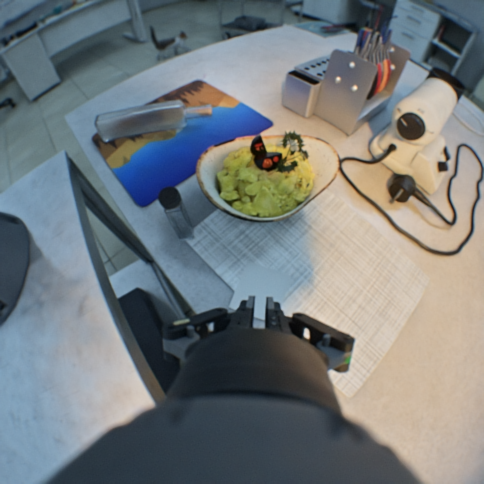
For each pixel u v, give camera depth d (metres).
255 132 0.398
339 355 0.134
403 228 0.323
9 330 0.265
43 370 0.246
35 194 0.373
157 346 0.716
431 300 0.276
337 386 0.236
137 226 0.324
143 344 0.717
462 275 0.289
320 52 0.568
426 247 0.303
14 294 0.280
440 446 0.188
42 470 0.176
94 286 0.301
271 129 0.405
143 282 0.909
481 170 0.386
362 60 0.277
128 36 2.388
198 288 0.289
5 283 0.266
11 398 0.220
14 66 1.434
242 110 0.426
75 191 0.397
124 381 0.251
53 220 0.347
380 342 0.256
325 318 0.271
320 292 0.284
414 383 0.232
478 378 0.221
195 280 0.293
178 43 1.914
